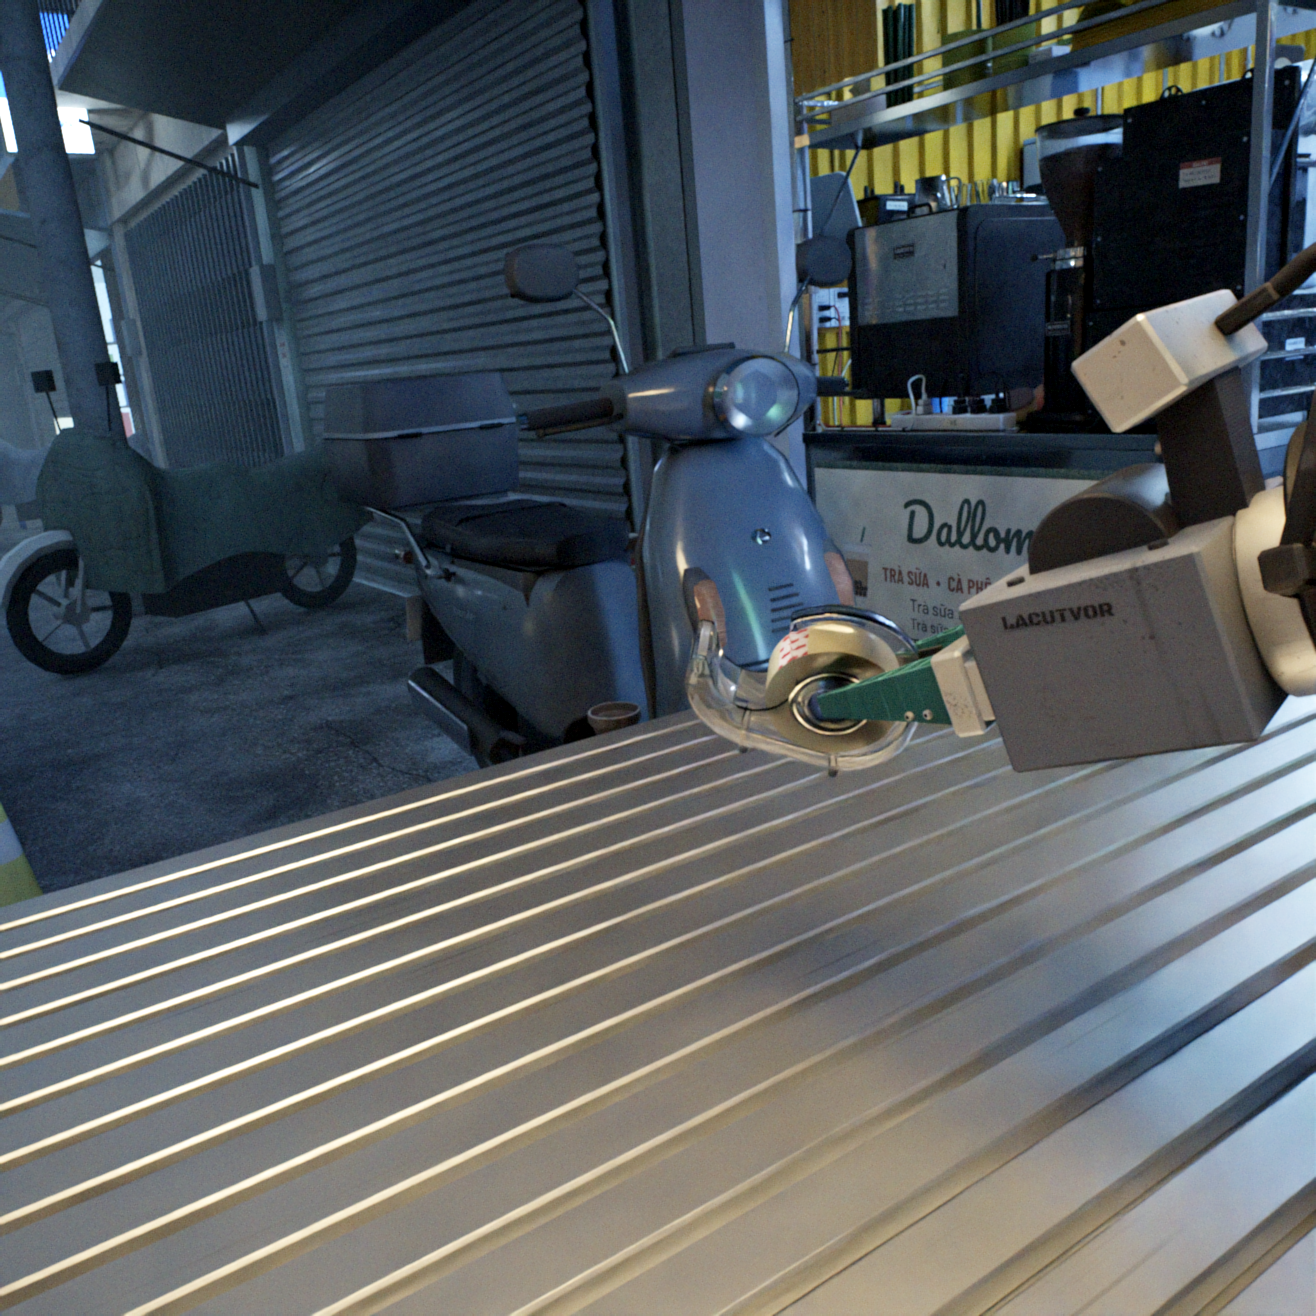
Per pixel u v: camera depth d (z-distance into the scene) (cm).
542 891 60.5
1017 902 56.0
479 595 252.7
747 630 186.3
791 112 269.0
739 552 189.1
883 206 365.4
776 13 297.0
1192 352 33.1
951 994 48.4
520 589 240.9
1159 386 32.3
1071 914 53.4
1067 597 35.2
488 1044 47.2
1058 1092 41.2
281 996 52.4
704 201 331.5
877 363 279.9
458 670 304.4
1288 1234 35.6
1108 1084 42.3
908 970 49.9
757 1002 48.5
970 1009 46.7
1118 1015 45.4
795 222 275.7
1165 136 215.2
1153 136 217.1
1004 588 37.8
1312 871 56.5
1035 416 245.9
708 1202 37.4
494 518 260.3
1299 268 33.9
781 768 75.0
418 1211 38.1
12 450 1014.5
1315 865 56.5
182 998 53.1
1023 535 239.6
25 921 62.7
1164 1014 45.2
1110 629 34.6
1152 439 210.5
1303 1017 44.2
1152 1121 39.3
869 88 264.2
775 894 57.9
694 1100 42.5
